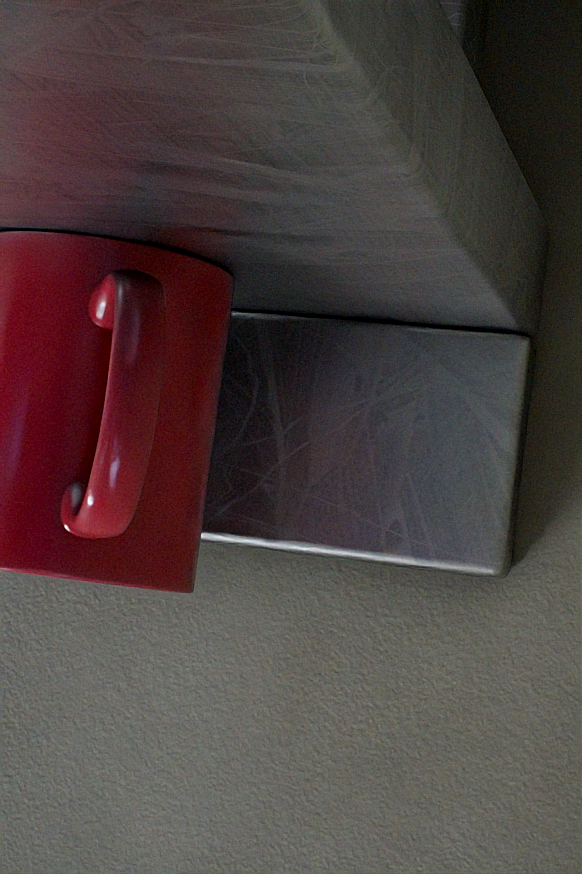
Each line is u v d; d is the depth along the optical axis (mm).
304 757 569
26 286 480
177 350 486
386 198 390
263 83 313
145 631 589
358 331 561
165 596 589
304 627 574
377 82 318
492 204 452
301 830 566
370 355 559
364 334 560
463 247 433
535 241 534
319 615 573
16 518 471
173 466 486
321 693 570
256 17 277
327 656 571
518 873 545
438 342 553
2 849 594
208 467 507
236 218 433
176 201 422
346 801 563
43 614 601
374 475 554
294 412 564
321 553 557
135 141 368
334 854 562
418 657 562
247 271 505
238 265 497
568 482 556
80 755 590
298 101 321
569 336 562
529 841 545
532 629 553
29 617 602
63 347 475
